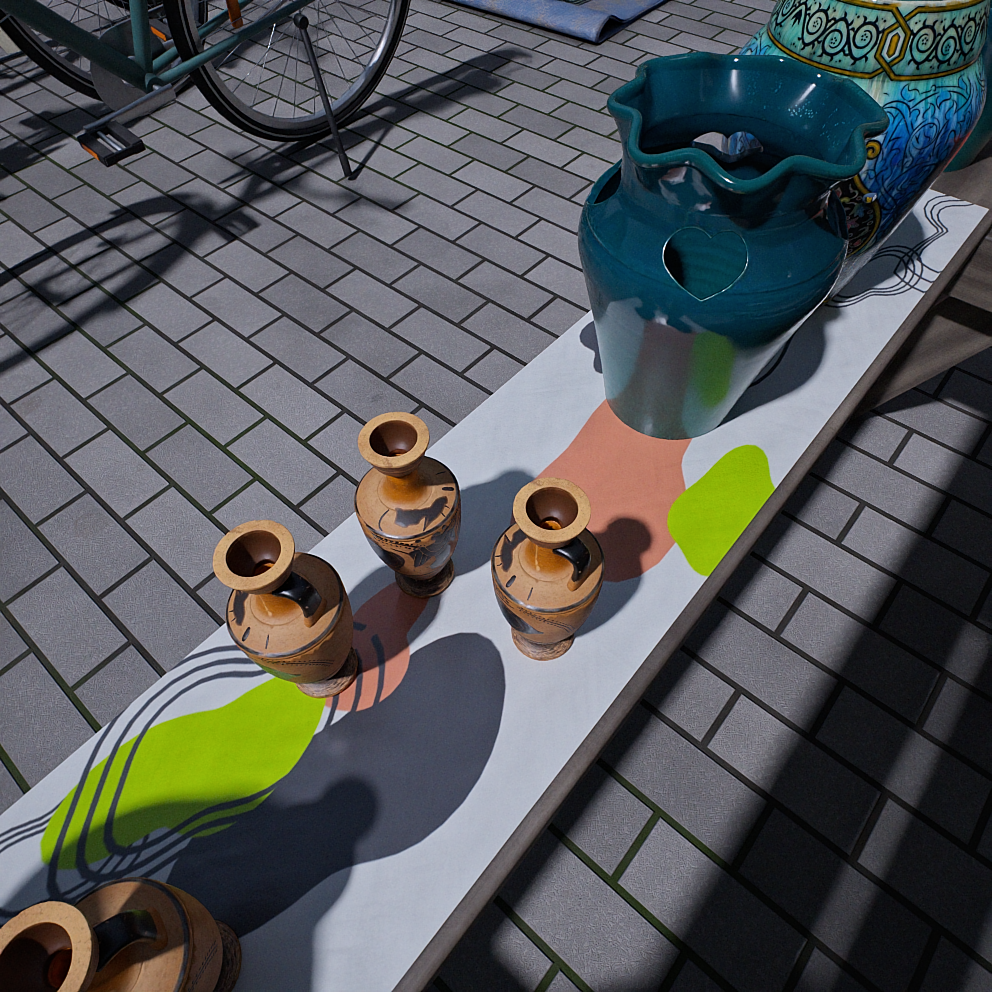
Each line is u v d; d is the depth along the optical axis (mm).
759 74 456
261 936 380
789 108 456
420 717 450
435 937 379
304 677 399
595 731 444
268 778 430
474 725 446
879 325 665
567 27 2106
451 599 501
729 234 558
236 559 351
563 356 650
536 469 570
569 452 580
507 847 405
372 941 378
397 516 413
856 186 528
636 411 566
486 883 394
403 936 379
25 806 424
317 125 1810
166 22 1498
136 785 430
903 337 657
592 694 457
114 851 408
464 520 542
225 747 442
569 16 2105
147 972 282
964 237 745
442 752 437
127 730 450
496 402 617
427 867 399
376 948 376
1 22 1560
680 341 456
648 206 423
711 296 420
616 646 476
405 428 396
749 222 401
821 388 617
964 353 958
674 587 502
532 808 417
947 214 772
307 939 379
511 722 447
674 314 435
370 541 431
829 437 586
